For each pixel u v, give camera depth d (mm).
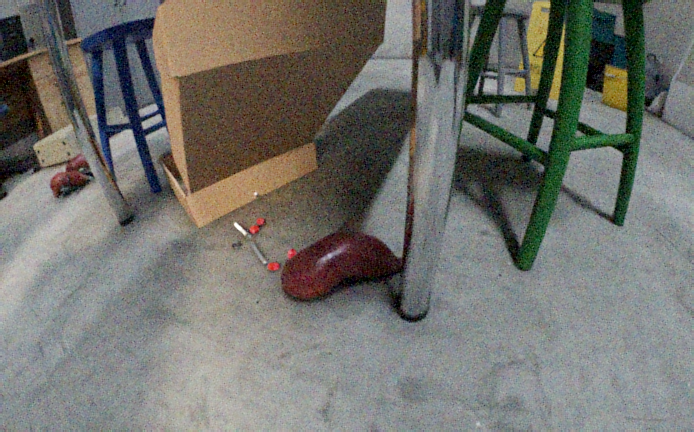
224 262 417
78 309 319
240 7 212
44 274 379
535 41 1337
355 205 532
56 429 161
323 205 538
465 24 141
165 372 258
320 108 478
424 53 156
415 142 196
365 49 364
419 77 168
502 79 939
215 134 340
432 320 316
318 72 356
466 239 433
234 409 231
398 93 1381
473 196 536
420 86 170
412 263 261
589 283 325
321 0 267
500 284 350
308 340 304
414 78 173
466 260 394
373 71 2215
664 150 765
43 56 993
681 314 235
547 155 313
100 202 621
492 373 249
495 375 247
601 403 188
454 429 207
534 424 194
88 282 371
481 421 209
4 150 1153
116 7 1493
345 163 689
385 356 282
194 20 189
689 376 164
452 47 147
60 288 352
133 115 549
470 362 264
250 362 278
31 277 368
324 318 329
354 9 305
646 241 372
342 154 737
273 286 375
